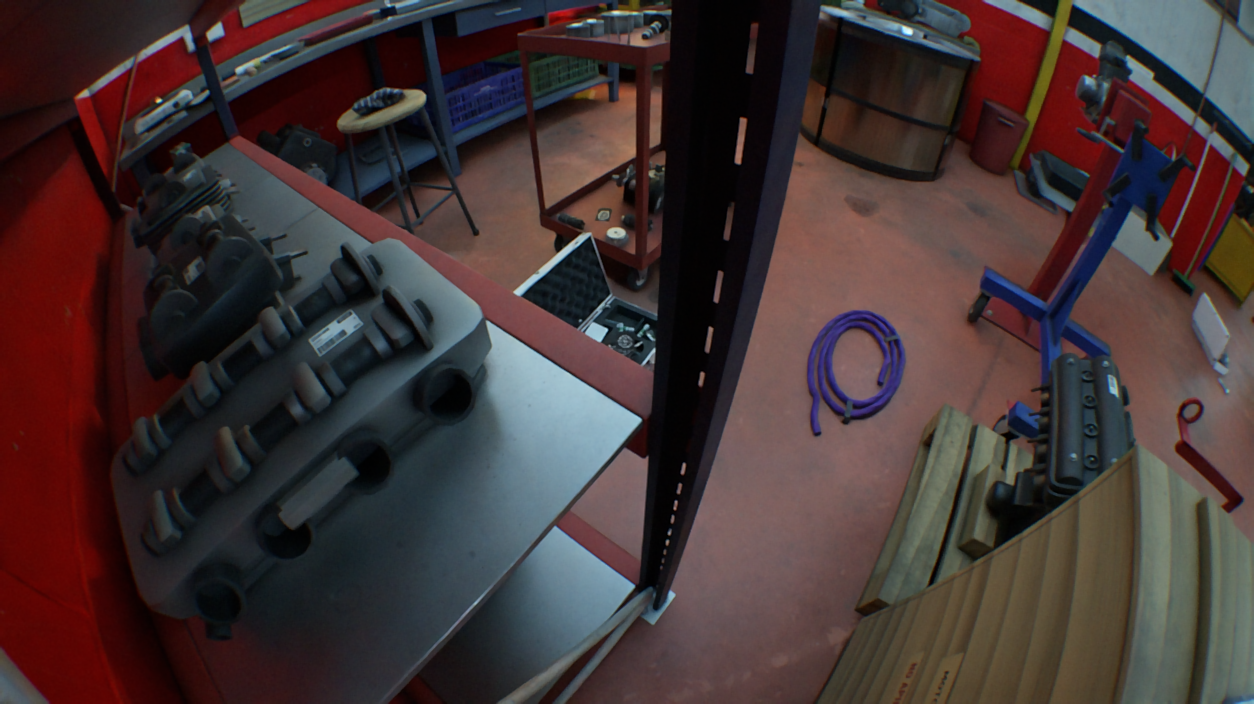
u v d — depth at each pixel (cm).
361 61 188.6
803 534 100.4
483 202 194.7
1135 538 20.2
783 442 116.9
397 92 121.4
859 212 192.5
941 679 38.2
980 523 79.3
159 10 31.0
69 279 36.3
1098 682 15.8
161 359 30.2
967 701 30.6
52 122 30.1
